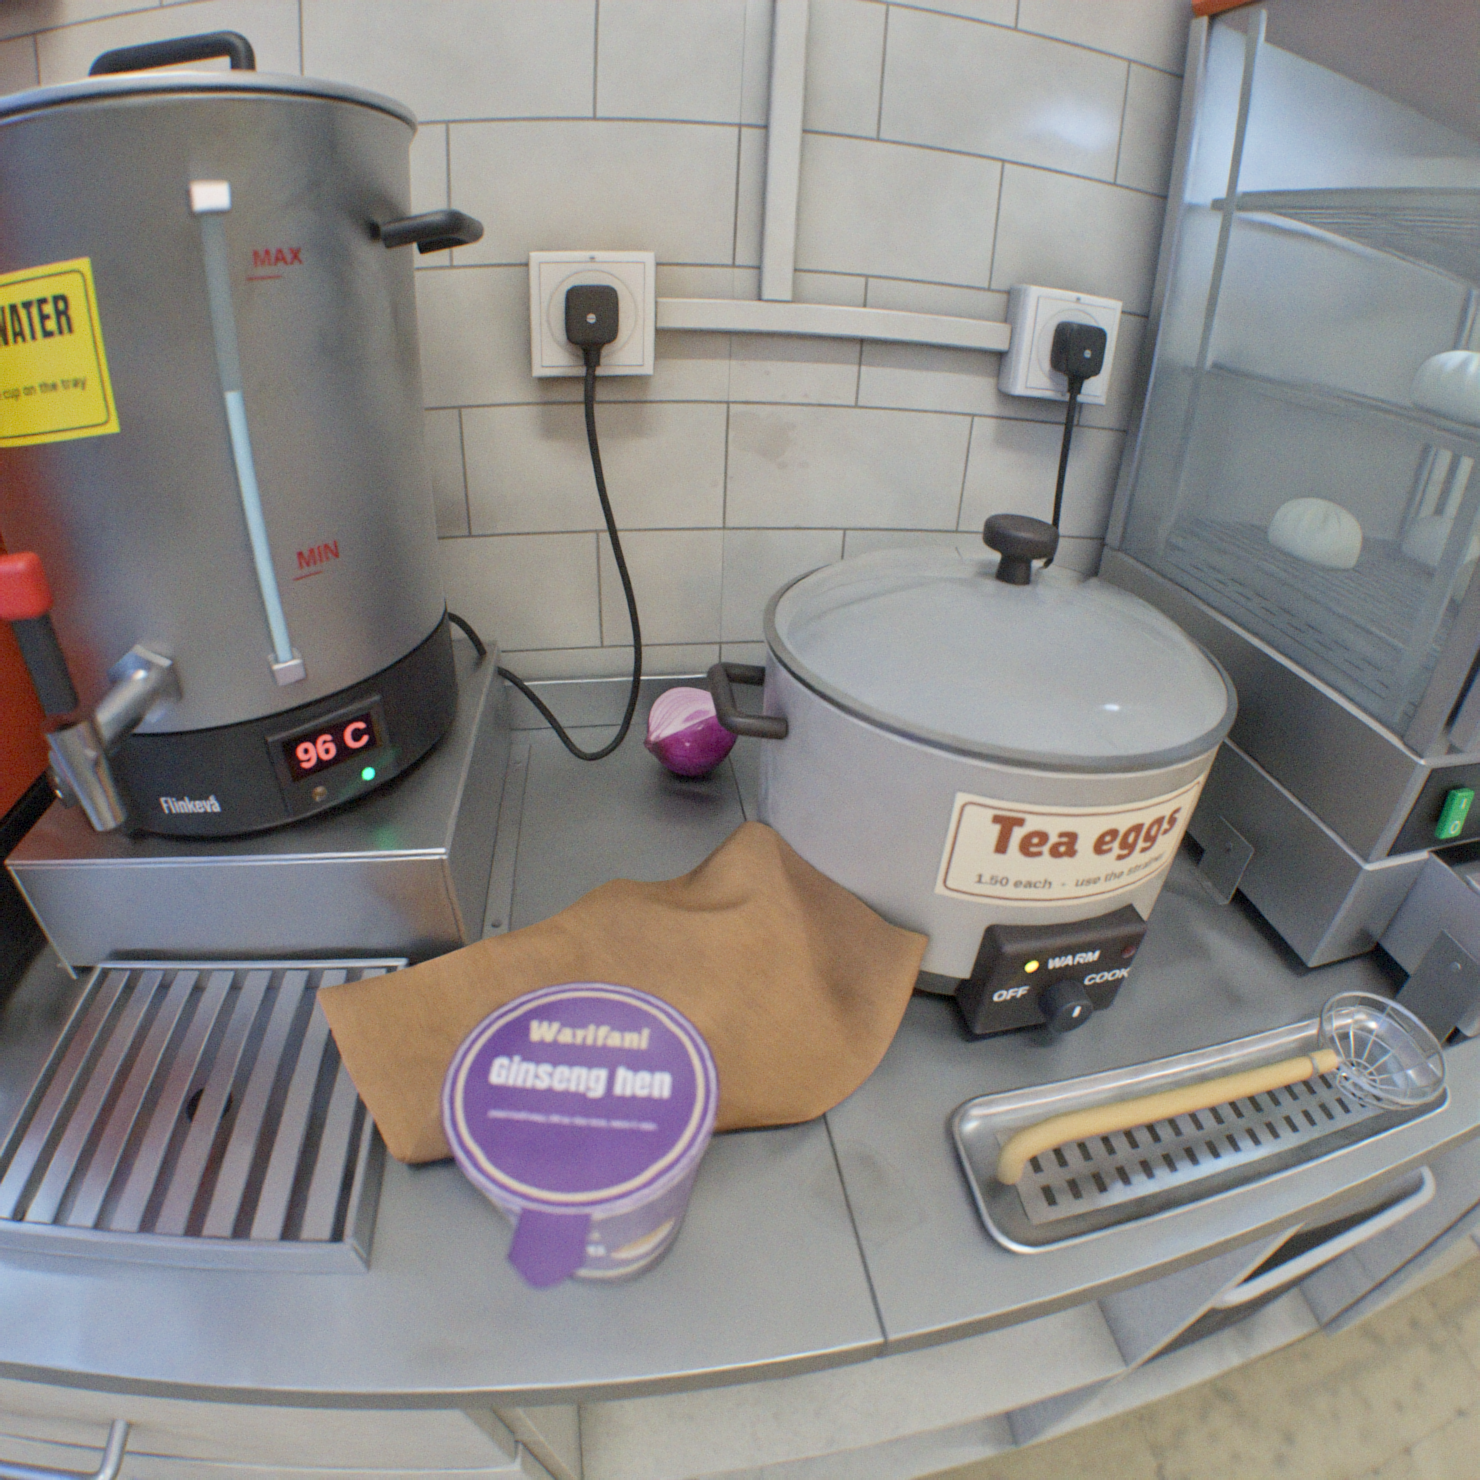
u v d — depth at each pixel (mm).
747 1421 526
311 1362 239
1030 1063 395
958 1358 573
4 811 370
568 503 581
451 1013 392
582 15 403
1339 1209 763
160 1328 236
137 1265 255
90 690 313
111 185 211
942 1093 379
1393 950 428
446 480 553
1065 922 375
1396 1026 377
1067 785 330
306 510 321
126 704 282
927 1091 380
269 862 365
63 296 223
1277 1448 768
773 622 429
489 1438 302
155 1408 248
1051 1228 310
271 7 358
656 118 448
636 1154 238
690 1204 322
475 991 408
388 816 399
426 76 406
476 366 515
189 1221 275
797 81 436
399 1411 261
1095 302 529
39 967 384
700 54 430
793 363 555
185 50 260
